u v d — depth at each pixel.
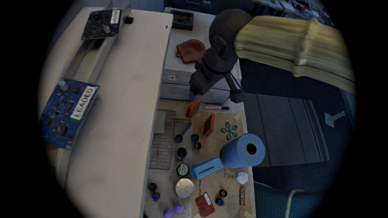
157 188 0.550
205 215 0.532
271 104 1.848
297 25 0.138
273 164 1.476
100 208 0.133
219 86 0.618
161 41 0.261
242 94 0.283
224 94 0.677
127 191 0.147
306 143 1.674
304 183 1.433
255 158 0.486
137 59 0.232
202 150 0.653
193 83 0.323
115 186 0.147
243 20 0.184
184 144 0.652
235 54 0.210
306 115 1.884
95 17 0.228
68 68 0.177
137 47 0.244
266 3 1.339
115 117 0.182
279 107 1.851
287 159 1.530
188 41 0.571
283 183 1.400
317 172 1.520
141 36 0.258
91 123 0.172
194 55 0.541
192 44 0.564
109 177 0.150
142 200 0.146
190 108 0.615
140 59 0.233
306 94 2.085
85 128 0.168
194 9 2.017
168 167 0.595
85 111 0.153
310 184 1.437
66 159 0.137
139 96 0.202
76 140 0.159
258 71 2.094
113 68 0.216
